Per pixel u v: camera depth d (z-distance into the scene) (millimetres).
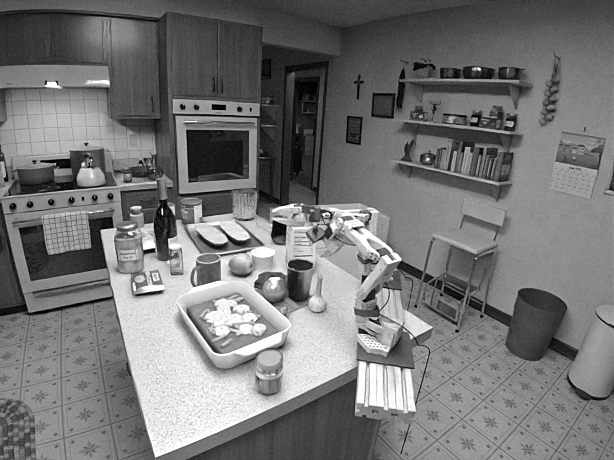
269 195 5662
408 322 998
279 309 966
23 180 2182
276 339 796
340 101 3881
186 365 769
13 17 1829
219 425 623
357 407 659
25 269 2084
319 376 770
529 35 2134
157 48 2456
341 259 2115
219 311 913
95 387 1719
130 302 992
